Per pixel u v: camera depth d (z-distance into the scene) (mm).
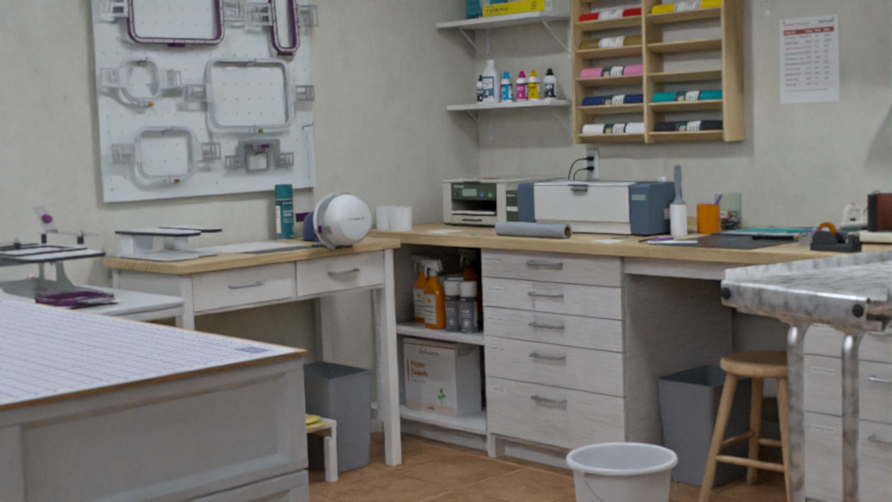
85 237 4123
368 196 4947
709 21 4473
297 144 4665
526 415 4391
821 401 3561
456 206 4941
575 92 4807
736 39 4359
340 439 4404
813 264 2236
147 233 3994
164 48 4265
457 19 5240
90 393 1674
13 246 3460
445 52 5201
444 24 5097
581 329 4175
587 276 4136
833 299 1900
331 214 4102
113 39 4133
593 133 4791
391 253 4441
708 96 4407
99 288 3813
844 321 1887
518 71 5156
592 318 4137
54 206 4044
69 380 1726
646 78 4563
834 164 4184
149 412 1767
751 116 4393
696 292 4326
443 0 5181
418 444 4782
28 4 3956
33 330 2198
